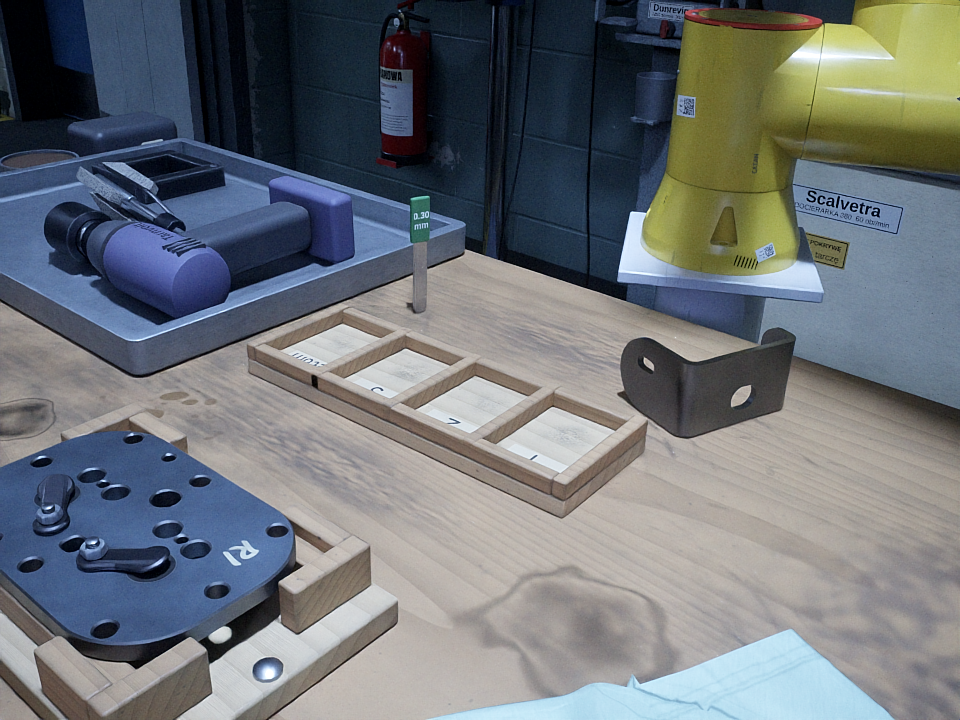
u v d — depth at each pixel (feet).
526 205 9.559
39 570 1.356
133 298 2.523
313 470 1.844
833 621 1.507
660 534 1.696
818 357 5.633
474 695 1.348
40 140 14.880
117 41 12.045
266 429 1.975
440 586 1.553
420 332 2.419
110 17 12.003
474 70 9.421
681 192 2.826
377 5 9.966
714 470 1.887
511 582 1.568
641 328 2.481
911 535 1.716
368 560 1.450
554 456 1.843
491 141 8.829
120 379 2.149
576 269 9.417
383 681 1.366
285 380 2.113
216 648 1.347
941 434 2.040
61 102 16.273
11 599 1.351
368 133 10.687
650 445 1.964
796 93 2.585
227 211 3.191
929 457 1.955
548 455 1.845
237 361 2.245
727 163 2.714
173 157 3.515
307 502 1.750
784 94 2.594
